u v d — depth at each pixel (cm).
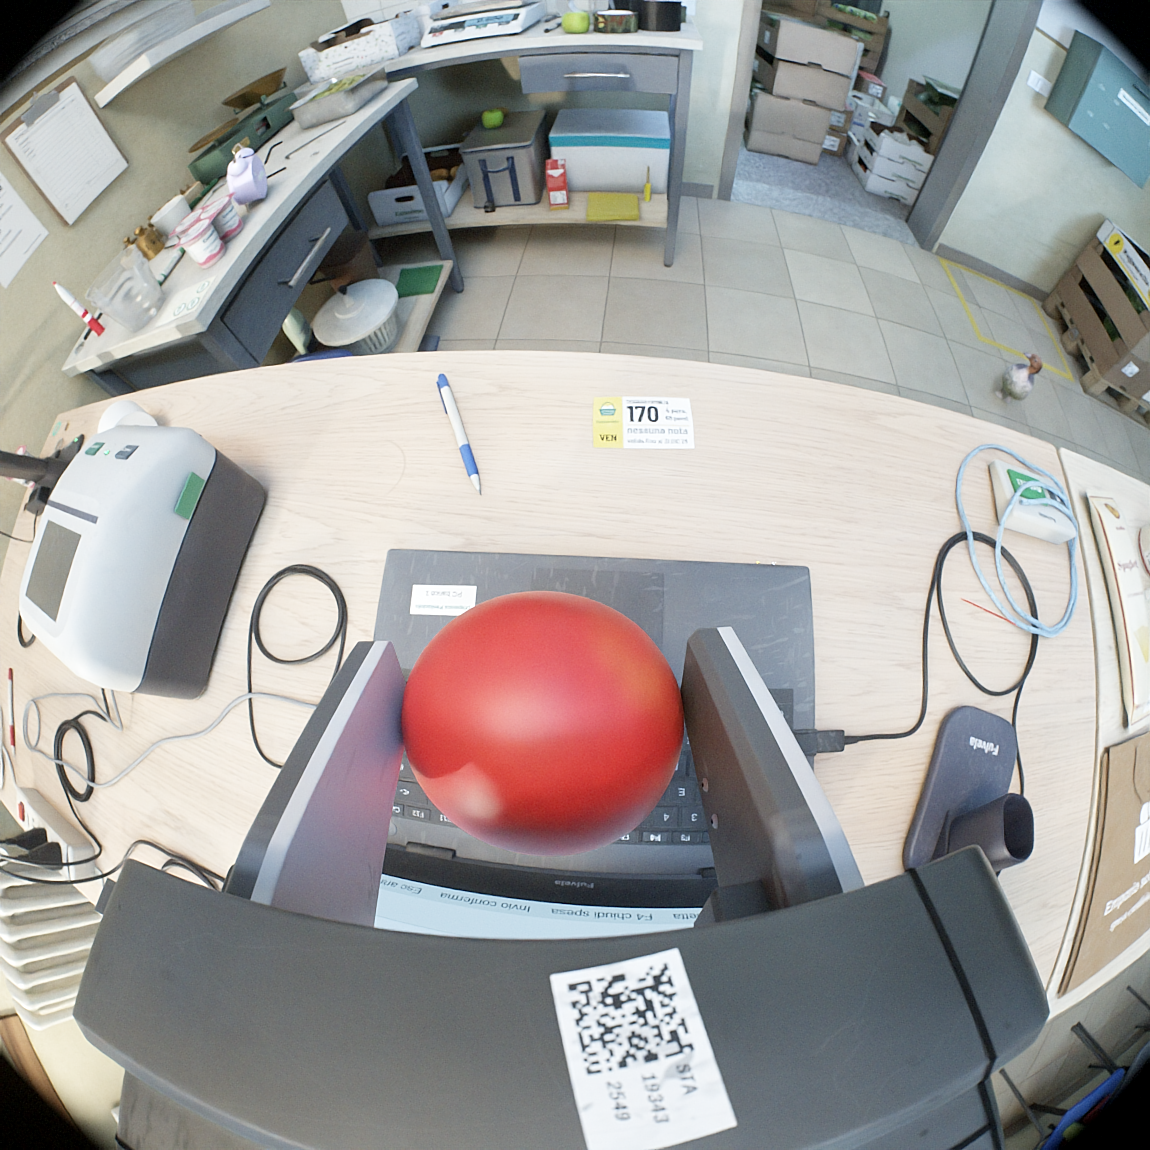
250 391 44.2
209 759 32.2
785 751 6.0
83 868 25.9
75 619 20.7
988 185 105.7
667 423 39.0
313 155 59.0
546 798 7.2
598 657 7.9
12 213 22.6
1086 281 114.5
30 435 46.5
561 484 37.8
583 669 7.7
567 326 139.4
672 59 72.9
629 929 21.7
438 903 22.9
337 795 6.1
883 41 158.0
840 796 29.3
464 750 7.3
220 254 49.0
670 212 123.8
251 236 50.3
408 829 29.3
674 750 8.3
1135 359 93.4
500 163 117.5
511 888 25.4
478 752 7.3
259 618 35.9
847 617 33.3
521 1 63.4
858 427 38.3
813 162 173.8
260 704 33.6
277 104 64.2
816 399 39.3
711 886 25.7
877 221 158.9
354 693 7.5
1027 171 87.9
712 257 148.2
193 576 31.1
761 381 40.1
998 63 52.4
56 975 25.5
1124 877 19.9
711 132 130.6
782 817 5.0
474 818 7.7
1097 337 110.5
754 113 156.0
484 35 70.1
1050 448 36.9
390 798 8.1
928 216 140.0
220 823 30.4
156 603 27.3
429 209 112.6
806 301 140.4
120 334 48.0
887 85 191.4
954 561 34.0
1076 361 133.3
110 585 23.0
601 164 124.3
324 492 39.1
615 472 37.9
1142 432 120.7
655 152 117.3
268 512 39.0
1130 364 97.4
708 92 113.3
